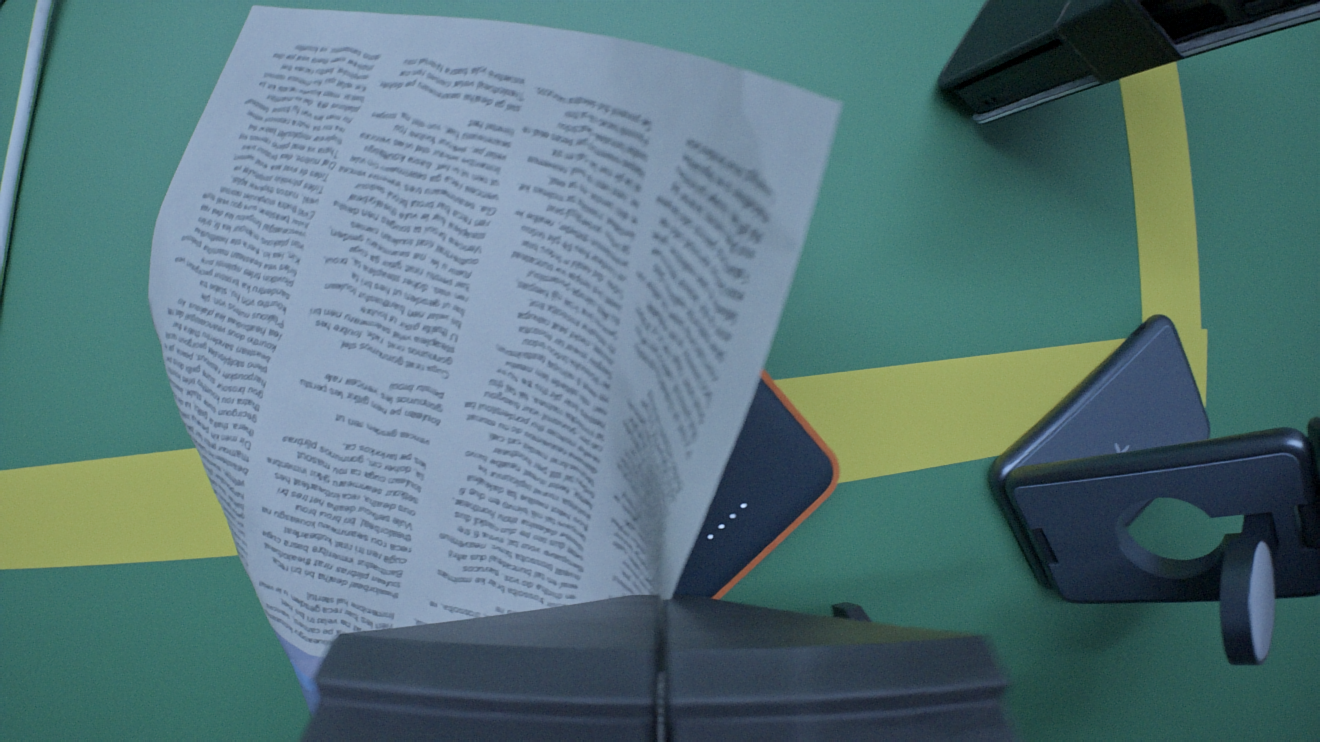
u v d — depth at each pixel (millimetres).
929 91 224
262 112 182
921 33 221
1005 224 235
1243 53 243
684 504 119
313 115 179
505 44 166
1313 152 257
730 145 114
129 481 202
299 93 181
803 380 231
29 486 196
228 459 173
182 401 176
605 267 161
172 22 185
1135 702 279
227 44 189
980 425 244
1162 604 273
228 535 210
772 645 52
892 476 241
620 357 159
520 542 191
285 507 175
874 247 229
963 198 231
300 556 176
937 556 249
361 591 182
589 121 157
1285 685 303
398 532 185
